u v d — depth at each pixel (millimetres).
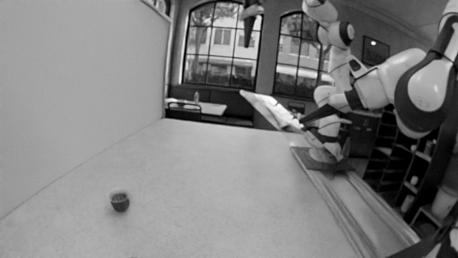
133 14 780
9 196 169
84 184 446
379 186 1508
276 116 3273
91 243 254
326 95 800
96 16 517
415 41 2640
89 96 591
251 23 495
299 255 336
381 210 447
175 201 504
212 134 1215
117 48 728
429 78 138
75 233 255
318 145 841
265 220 469
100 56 617
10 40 163
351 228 371
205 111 2090
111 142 783
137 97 1018
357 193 604
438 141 810
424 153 977
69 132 486
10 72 192
